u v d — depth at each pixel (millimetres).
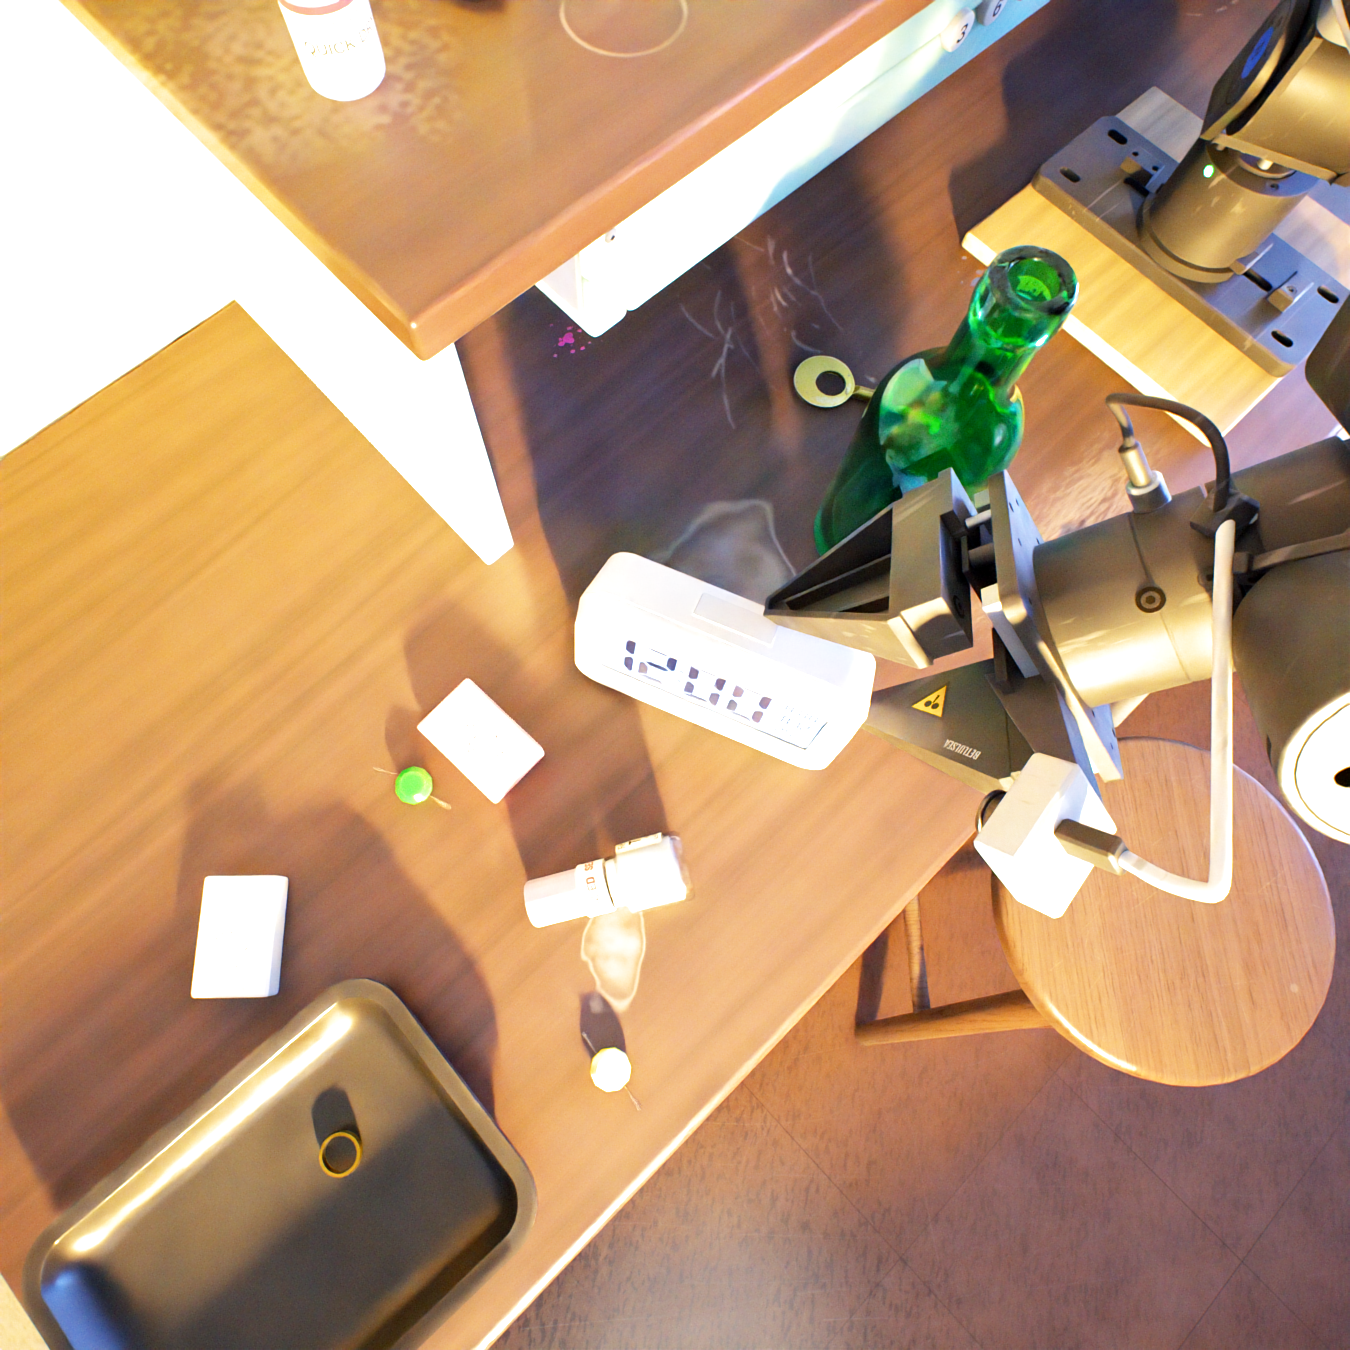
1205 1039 660
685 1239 996
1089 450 457
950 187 511
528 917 377
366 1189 340
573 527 435
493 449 447
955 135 523
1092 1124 1046
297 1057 348
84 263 399
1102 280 478
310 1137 345
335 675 408
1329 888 1142
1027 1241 1005
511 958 371
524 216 256
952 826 394
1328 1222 1019
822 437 455
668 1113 354
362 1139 345
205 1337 323
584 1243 341
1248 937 686
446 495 381
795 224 498
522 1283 334
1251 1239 1011
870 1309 980
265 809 388
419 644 414
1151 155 484
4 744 393
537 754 387
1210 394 457
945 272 491
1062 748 249
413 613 418
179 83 269
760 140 316
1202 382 459
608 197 265
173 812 386
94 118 357
